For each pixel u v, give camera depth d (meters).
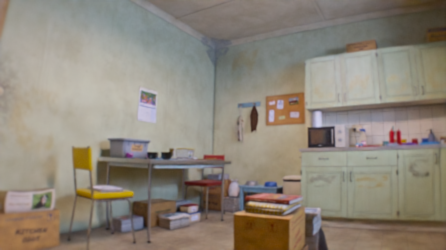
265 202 1.372
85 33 2.708
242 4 3.525
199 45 4.474
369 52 3.270
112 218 2.511
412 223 2.586
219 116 4.638
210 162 3.110
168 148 3.719
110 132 2.936
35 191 1.930
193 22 4.020
